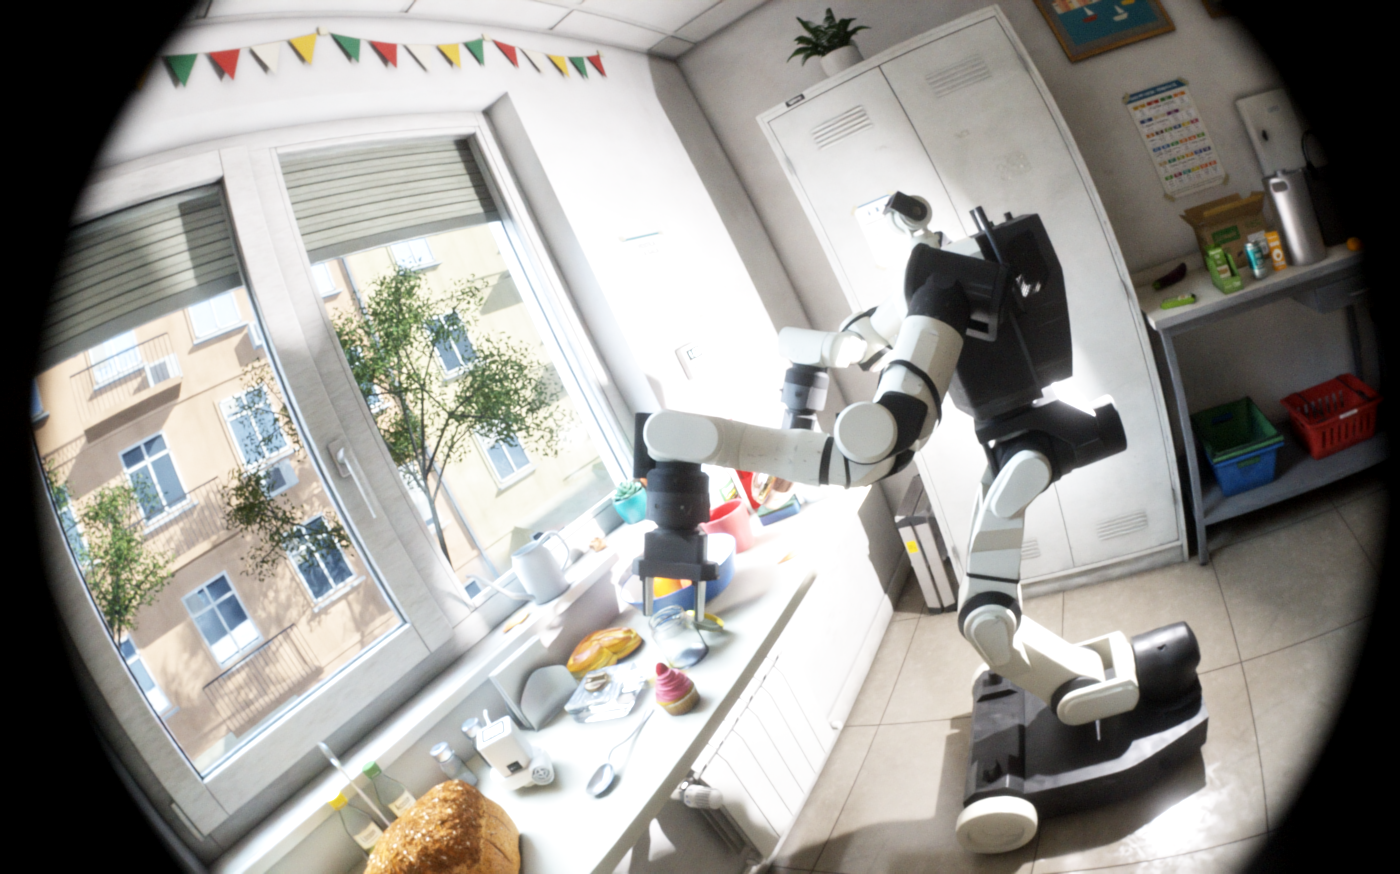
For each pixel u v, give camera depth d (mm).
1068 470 1005
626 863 1083
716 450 788
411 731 828
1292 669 954
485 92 1369
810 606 1937
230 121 797
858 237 1815
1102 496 1734
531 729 941
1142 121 1543
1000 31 1318
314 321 986
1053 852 1010
